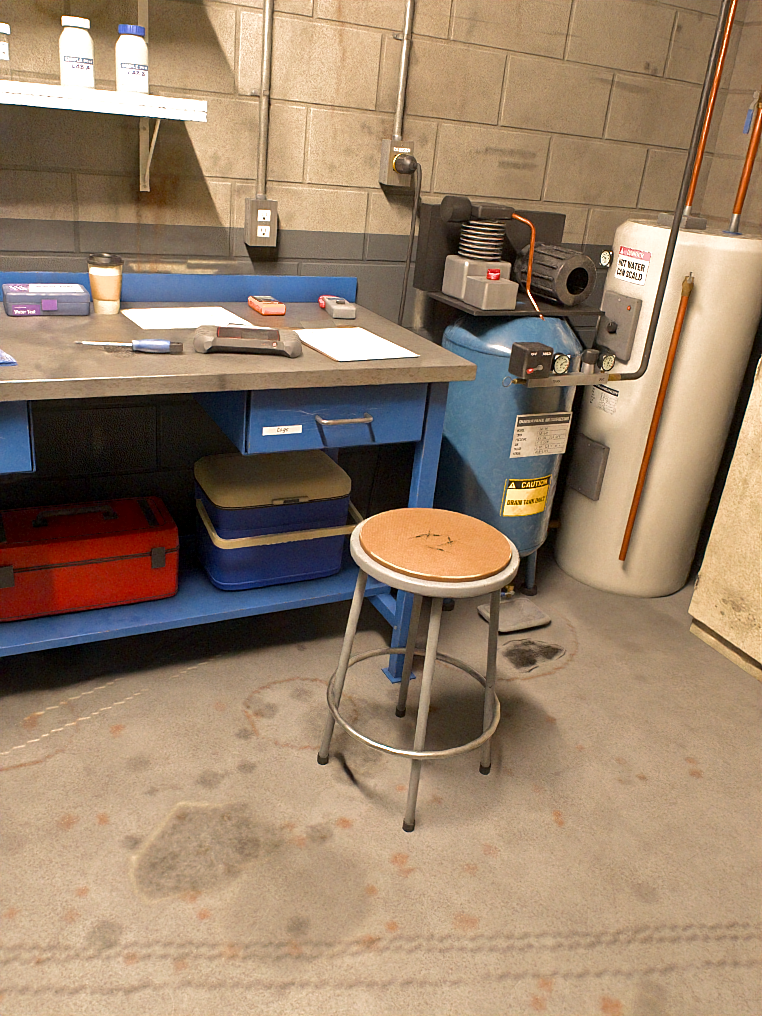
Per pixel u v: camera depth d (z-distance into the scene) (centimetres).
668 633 267.7
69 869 162.8
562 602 279.4
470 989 147.9
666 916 166.4
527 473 246.3
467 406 241.0
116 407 232.2
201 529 228.8
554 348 233.5
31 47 188.9
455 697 226.1
